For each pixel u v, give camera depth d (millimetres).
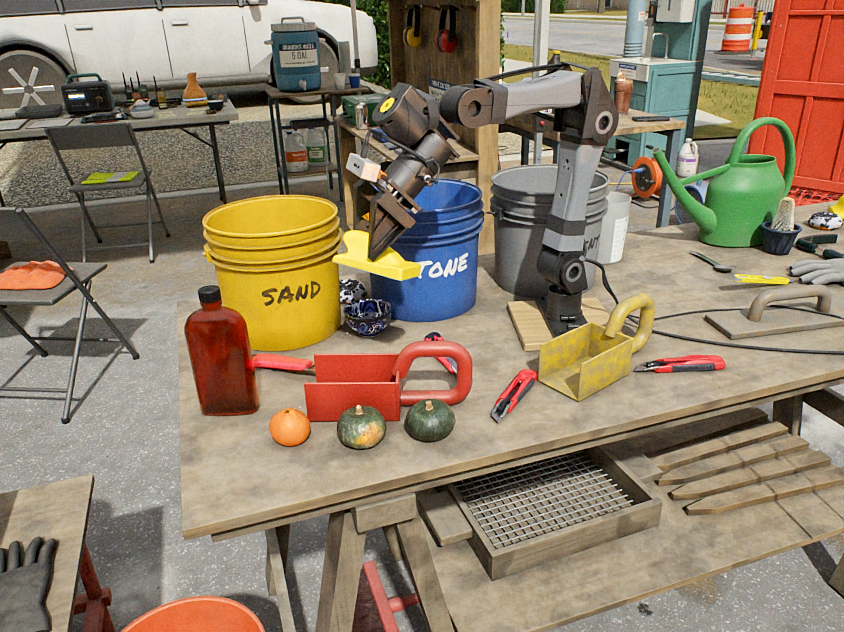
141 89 4664
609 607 1321
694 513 1528
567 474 1675
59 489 1435
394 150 2894
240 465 947
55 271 2569
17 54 6430
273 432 970
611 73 5556
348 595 1063
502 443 974
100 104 4510
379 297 1366
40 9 6387
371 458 952
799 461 1662
